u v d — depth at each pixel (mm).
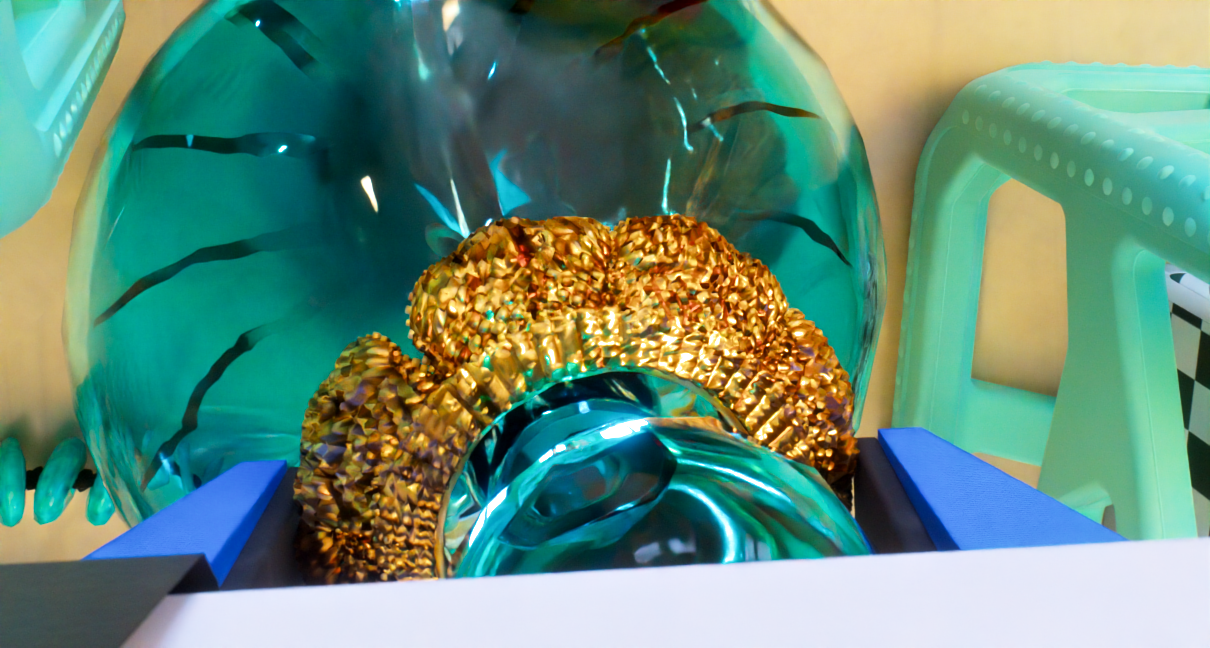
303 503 107
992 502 101
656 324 106
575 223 109
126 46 176
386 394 105
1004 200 208
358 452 105
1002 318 211
